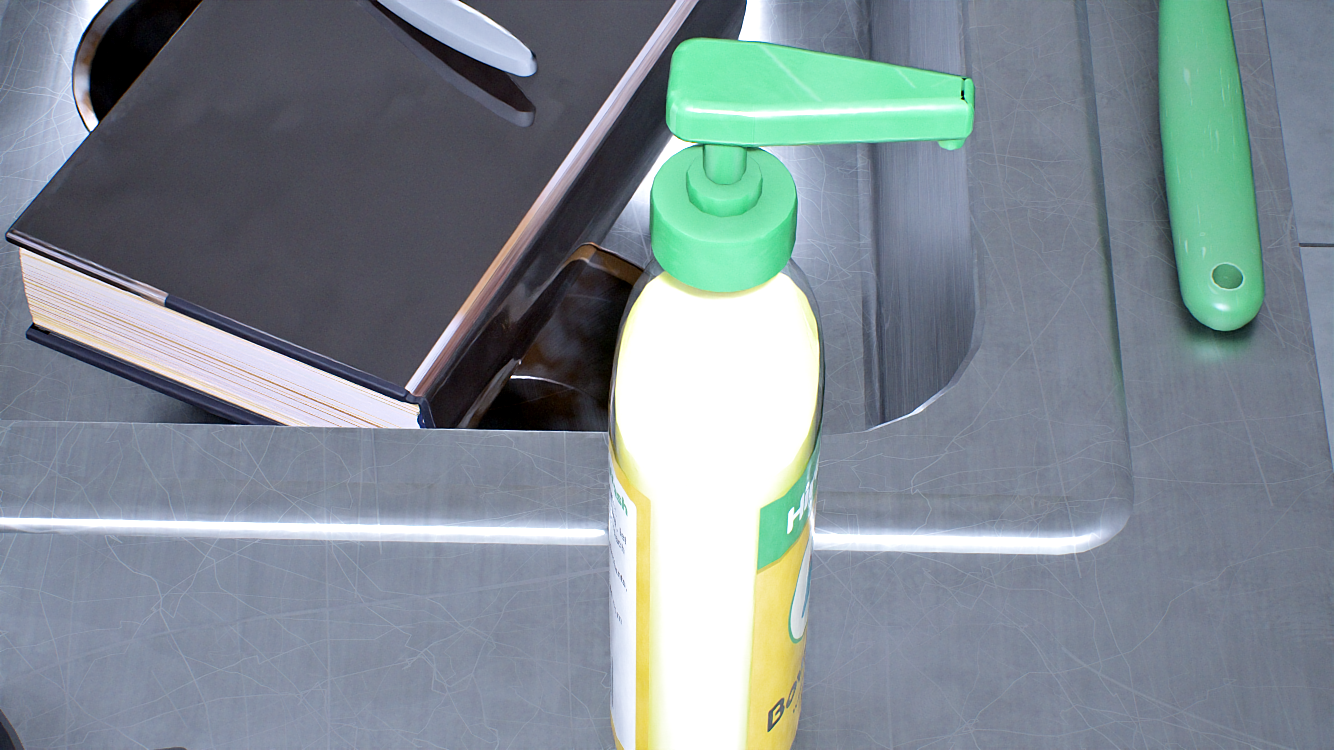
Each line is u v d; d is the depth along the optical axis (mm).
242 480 870
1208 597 850
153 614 843
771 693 761
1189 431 887
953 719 824
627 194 1123
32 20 1267
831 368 1153
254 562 855
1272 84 977
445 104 1098
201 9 1124
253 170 1074
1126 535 863
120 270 1043
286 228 1058
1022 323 909
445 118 1094
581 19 1128
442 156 1082
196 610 844
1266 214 941
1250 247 914
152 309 1048
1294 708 827
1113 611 847
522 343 1071
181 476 870
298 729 820
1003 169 949
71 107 1236
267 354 1037
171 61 1106
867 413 1139
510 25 1124
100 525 859
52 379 1146
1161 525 865
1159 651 838
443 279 1047
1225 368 902
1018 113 964
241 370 1052
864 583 852
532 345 1090
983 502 866
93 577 851
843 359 1156
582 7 1132
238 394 1062
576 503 863
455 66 1110
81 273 1050
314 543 859
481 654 836
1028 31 988
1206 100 942
